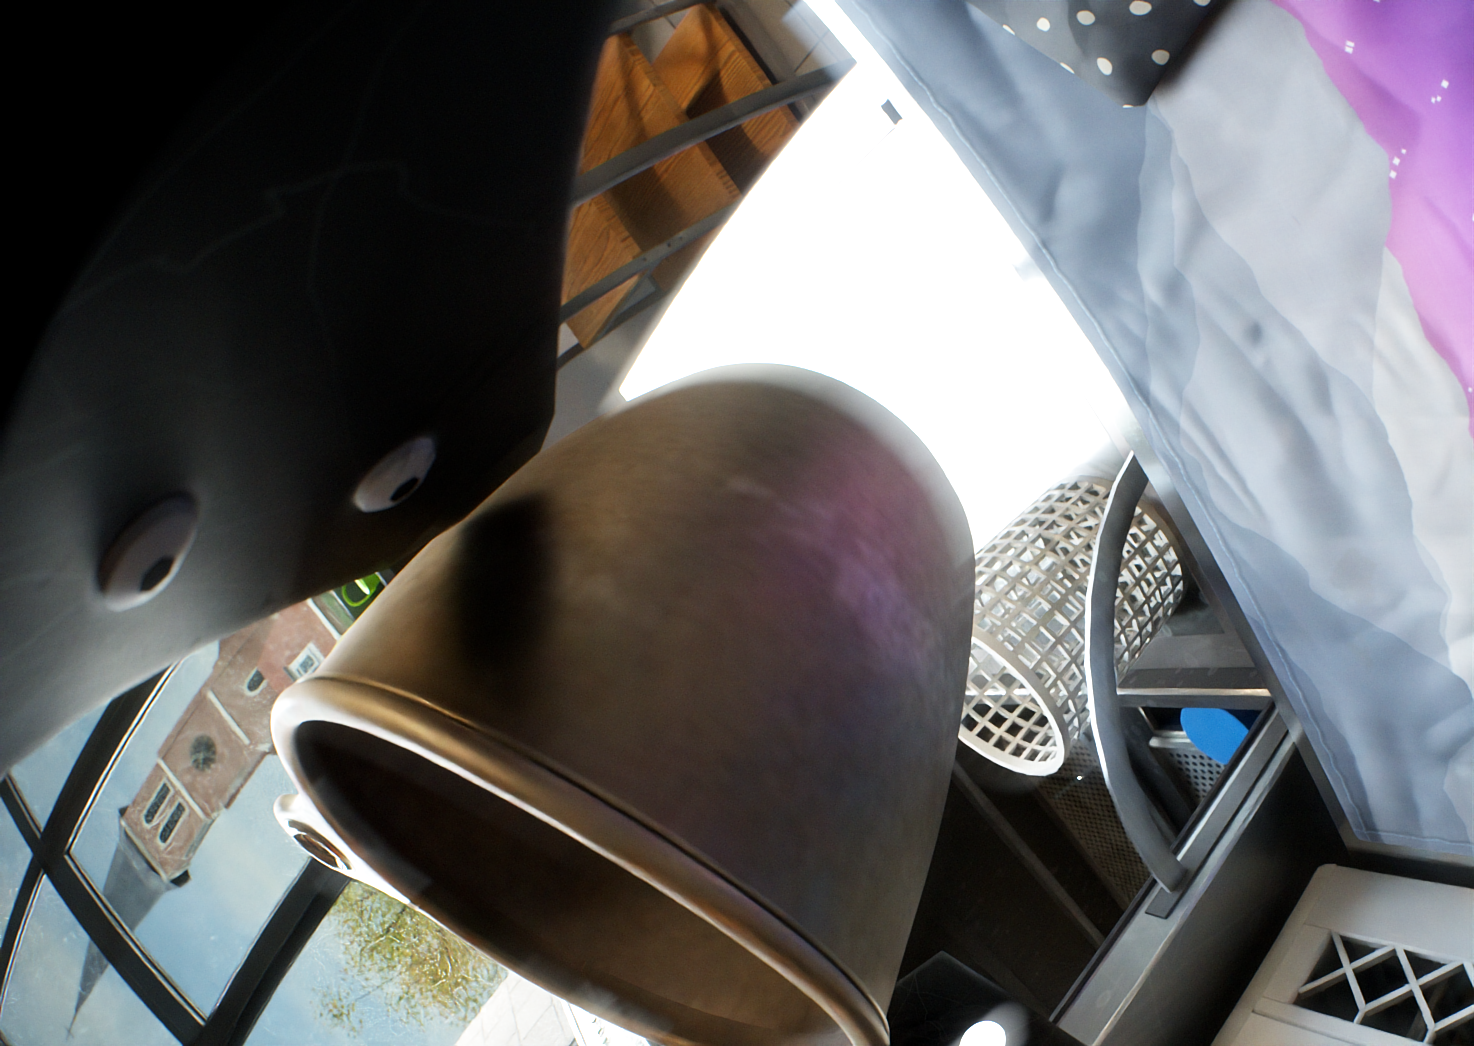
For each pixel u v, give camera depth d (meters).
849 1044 0.094
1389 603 0.297
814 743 0.067
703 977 0.114
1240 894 0.448
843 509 0.078
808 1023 0.104
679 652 0.060
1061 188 0.234
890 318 0.441
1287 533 0.303
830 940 0.066
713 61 1.063
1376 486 0.261
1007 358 0.418
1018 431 0.461
